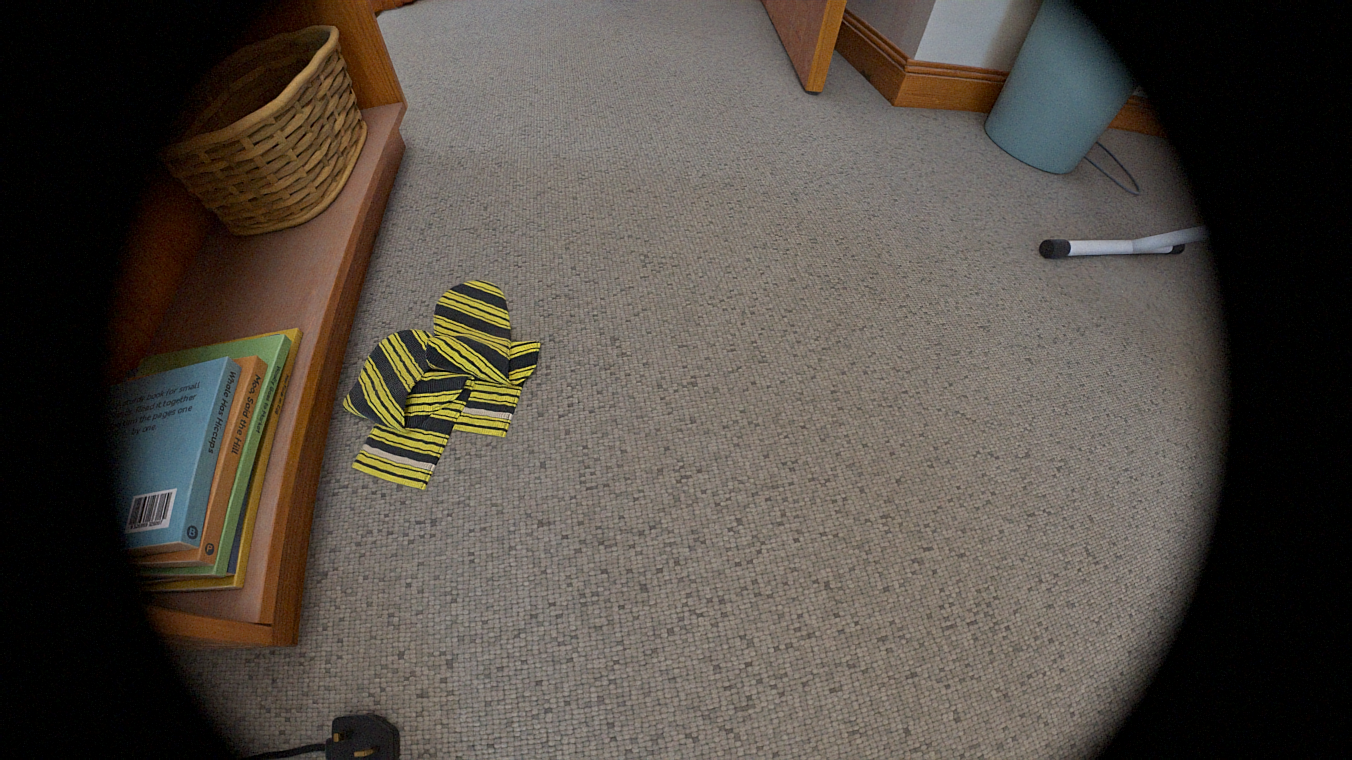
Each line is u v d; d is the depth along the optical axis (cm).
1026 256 60.9
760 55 93.3
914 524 40.2
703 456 43.3
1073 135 67.2
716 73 86.9
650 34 98.2
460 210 61.6
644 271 55.8
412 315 51.4
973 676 33.3
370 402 43.1
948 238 61.8
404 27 104.7
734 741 31.2
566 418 45.0
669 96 80.5
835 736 31.3
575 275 55.1
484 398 45.6
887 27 80.8
